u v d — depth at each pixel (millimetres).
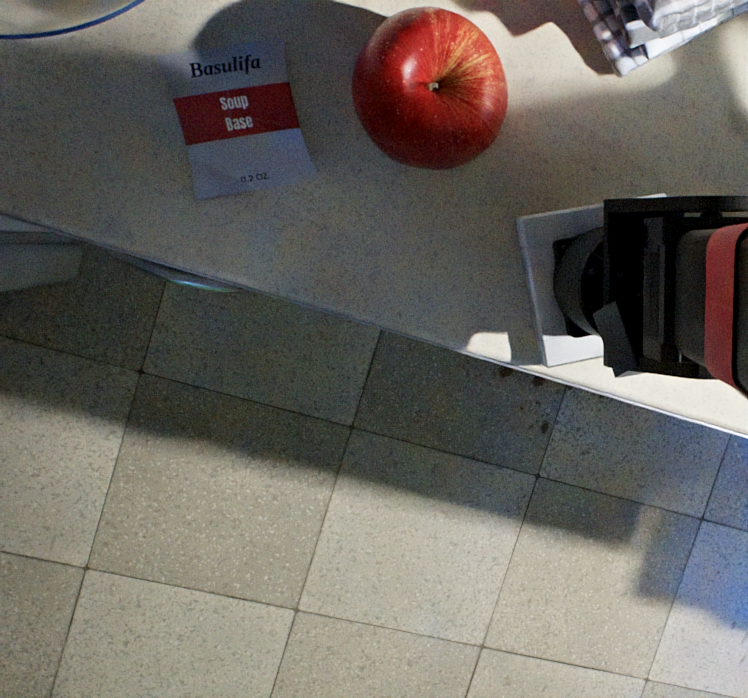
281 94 453
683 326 354
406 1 465
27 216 439
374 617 1455
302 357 1355
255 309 1326
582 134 501
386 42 408
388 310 491
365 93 416
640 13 429
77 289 1261
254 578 1395
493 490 1469
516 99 488
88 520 1319
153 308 1291
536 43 486
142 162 447
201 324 1311
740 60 516
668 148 514
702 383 546
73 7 367
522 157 494
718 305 297
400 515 1436
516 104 489
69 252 1109
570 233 493
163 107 445
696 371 401
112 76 437
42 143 435
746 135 525
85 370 1282
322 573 1421
